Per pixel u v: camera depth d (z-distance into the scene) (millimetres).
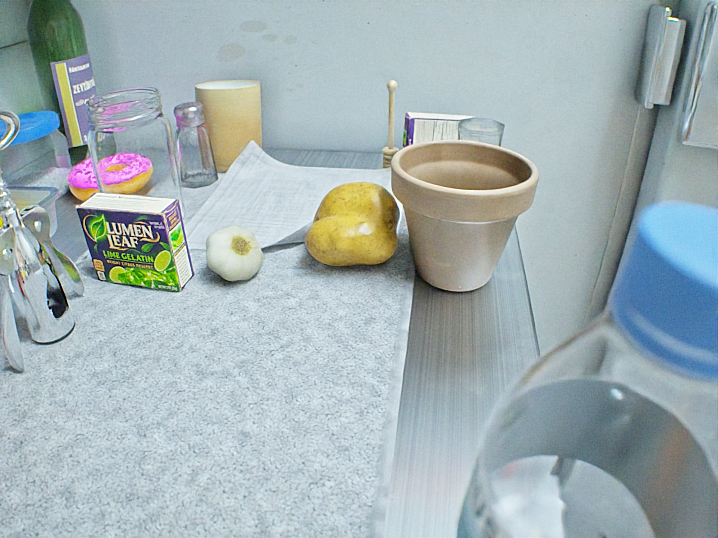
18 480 246
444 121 565
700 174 553
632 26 549
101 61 670
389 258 449
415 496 257
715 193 562
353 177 597
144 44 650
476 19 579
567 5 551
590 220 692
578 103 611
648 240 75
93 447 271
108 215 374
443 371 338
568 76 596
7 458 258
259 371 331
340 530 236
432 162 435
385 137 676
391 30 601
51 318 336
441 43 601
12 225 303
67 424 284
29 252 312
